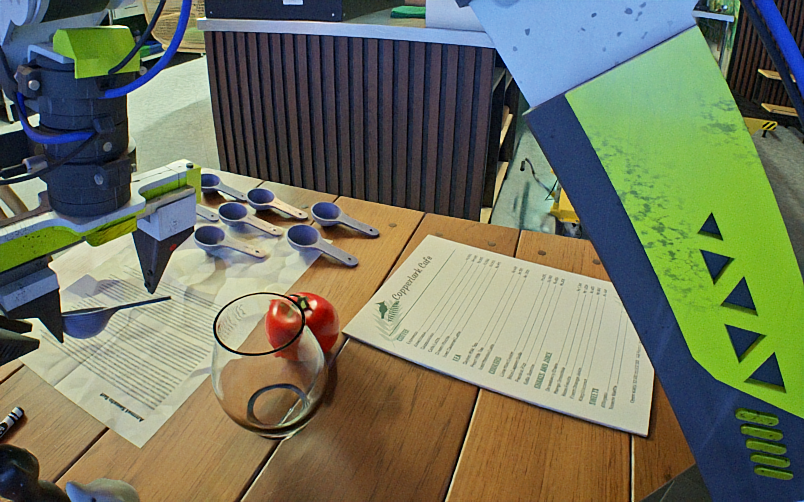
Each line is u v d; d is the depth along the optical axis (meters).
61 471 0.266
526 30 0.090
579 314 0.455
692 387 0.090
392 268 0.546
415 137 1.418
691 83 0.072
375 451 0.318
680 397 0.093
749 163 0.071
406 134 1.425
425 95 1.368
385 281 0.518
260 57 1.517
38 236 0.240
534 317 0.454
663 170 0.080
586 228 0.093
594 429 0.329
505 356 0.406
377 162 1.496
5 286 0.222
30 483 0.183
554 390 0.366
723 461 0.091
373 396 0.369
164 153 2.664
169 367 0.382
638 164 0.082
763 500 0.088
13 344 0.231
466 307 0.471
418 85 1.355
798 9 2.991
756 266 0.075
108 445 0.297
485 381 0.379
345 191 1.580
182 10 0.231
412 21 1.407
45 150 0.242
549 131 0.090
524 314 0.459
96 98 0.241
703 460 0.094
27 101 0.258
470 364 0.398
